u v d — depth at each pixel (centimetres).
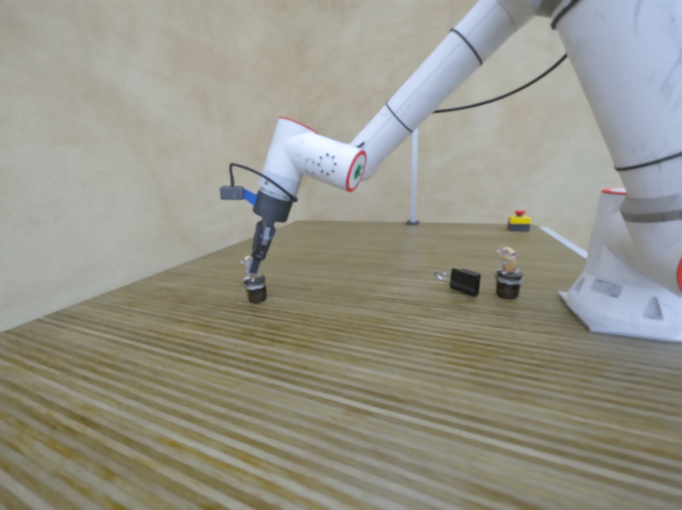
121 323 54.3
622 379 34.2
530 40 133.5
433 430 28.9
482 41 42.5
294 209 176.7
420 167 165.7
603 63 28.5
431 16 143.8
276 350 43.4
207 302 61.4
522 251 84.2
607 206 42.9
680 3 24.7
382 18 151.2
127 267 80.4
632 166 30.3
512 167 150.3
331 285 66.9
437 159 161.4
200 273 80.3
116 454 28.2
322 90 172.2
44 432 31.2
